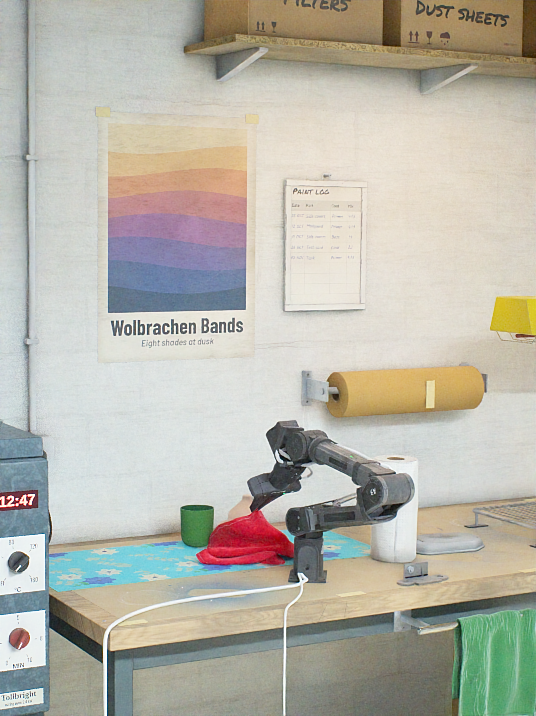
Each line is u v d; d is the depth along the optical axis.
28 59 3.363
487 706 3.124
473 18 3.669
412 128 3.901
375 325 3.894
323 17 3.462
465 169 3.994
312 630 3.039
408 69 3.881
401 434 3.962
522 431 4.159
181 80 3.571
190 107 3.588
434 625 3.054
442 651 4.086
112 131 3.495
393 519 3.325
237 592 3.032
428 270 3.962
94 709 3.592
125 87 3.503
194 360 3.648
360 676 3.960
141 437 3.595
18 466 2.837
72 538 3.529
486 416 4.094
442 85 3.845
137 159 3.531
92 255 3.497
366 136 3.835
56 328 3.468
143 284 3.564
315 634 3.043
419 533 3.666
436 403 3.844
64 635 3.065
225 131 3.637
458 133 3.973
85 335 3.504
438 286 3.981
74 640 3.016
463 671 3.088
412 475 3.321
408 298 3.938
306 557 3.147
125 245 3.534
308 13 3.442
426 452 4.006
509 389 4.125
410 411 3.830
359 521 3.016
